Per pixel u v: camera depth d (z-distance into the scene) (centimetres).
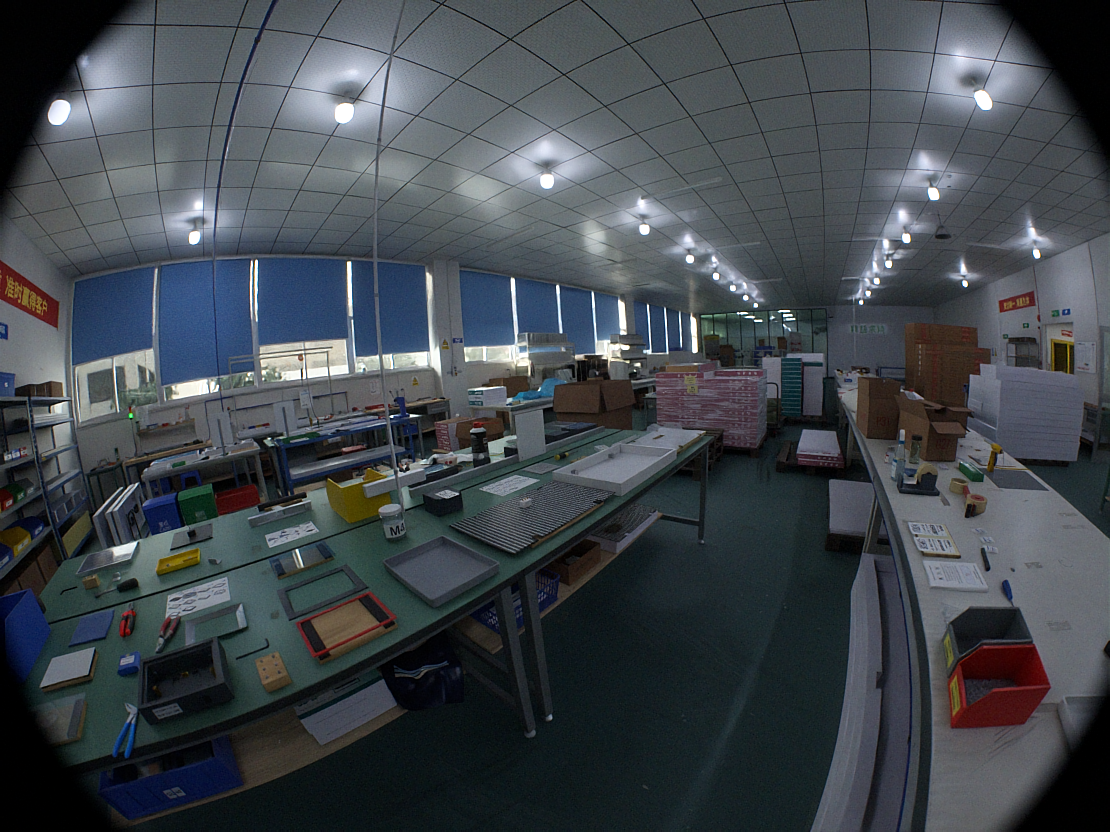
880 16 67.7
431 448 620.7
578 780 87.4
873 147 236.5
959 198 251.4
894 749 51.3
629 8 134.3
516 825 69.6
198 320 374.3
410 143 280.9
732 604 173.6
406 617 74.4
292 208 340.9
